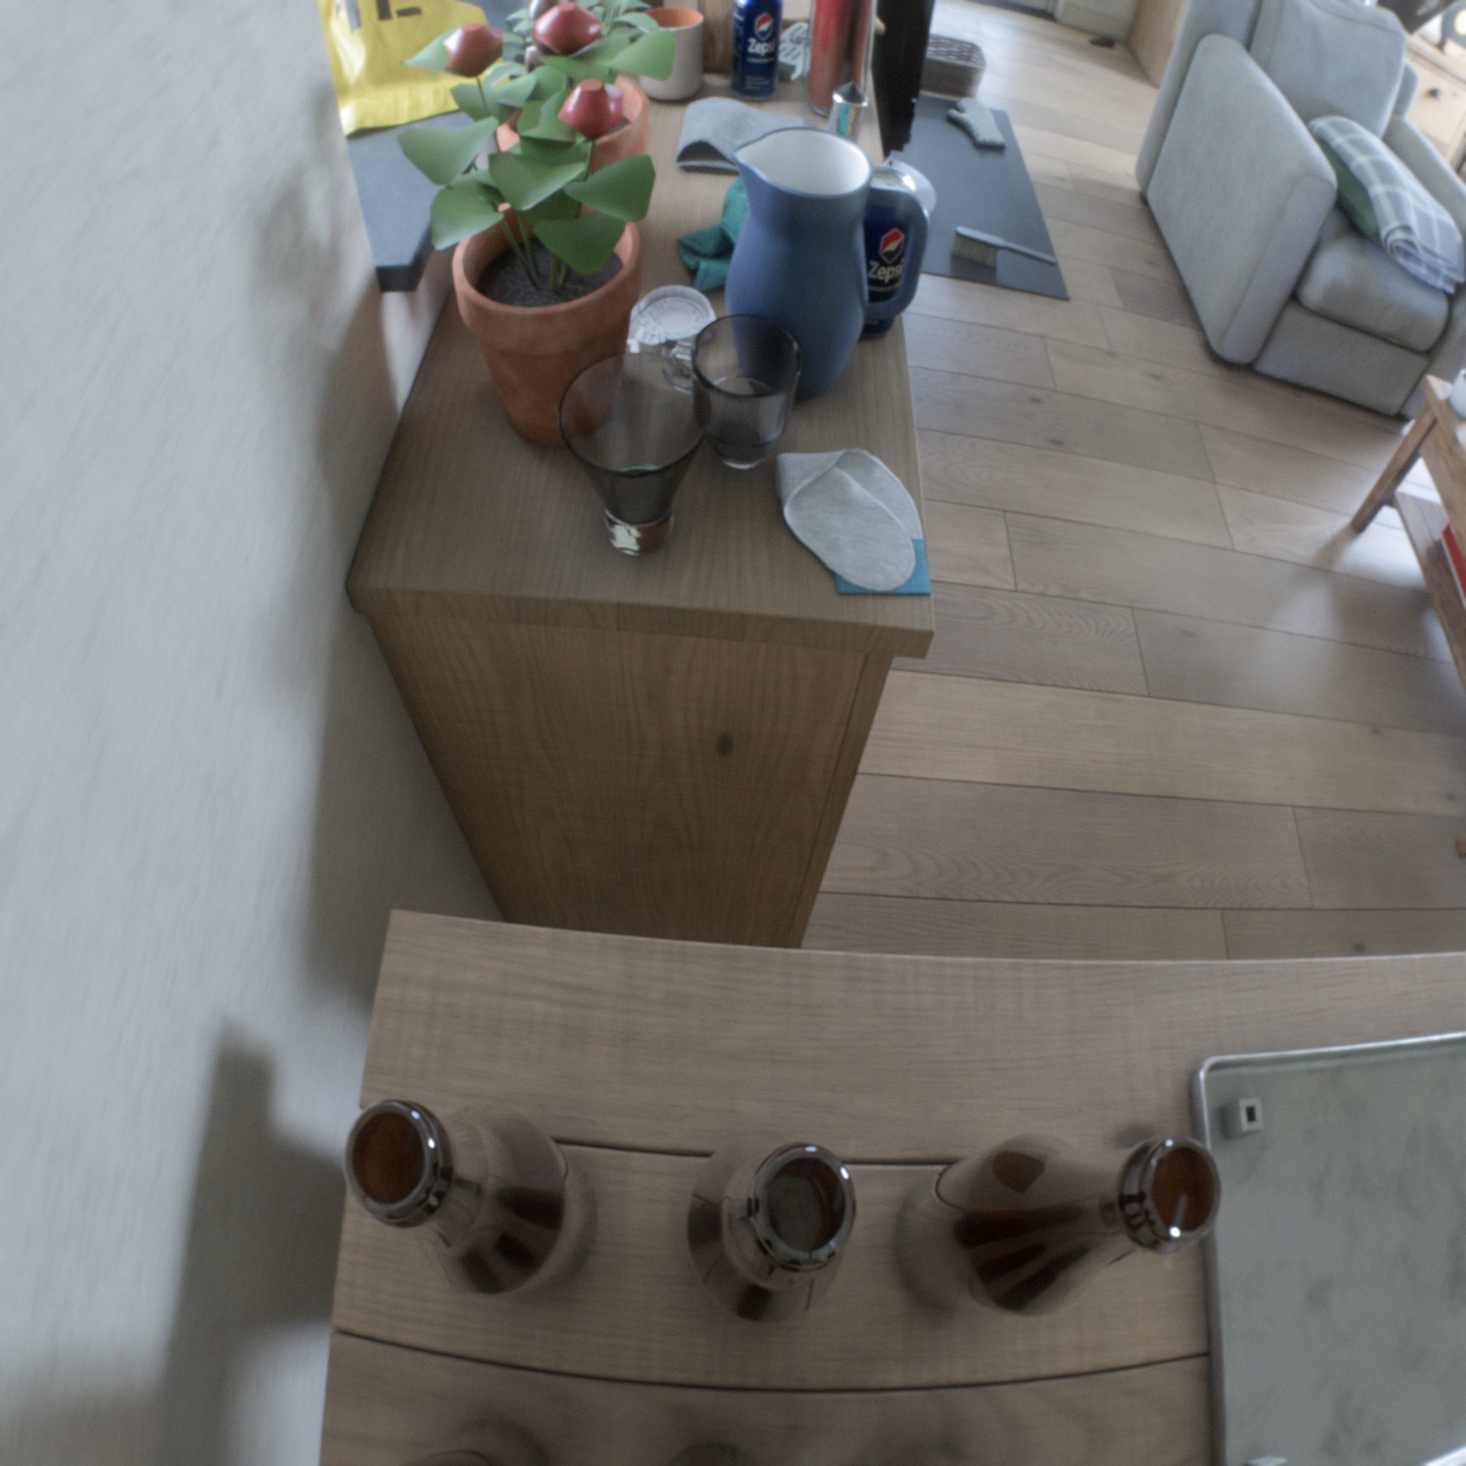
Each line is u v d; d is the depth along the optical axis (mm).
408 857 738
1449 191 1775
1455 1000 456
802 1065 423
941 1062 428
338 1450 318
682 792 808
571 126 462
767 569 597
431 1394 336
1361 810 1513
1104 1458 341
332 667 559
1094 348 2064
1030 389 1954
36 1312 244
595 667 656
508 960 434
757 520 616
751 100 915
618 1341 357
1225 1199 396
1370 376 2005
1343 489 1952
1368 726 1609
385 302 584
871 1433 346
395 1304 353
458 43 446
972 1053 431
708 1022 429
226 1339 396
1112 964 457
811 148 586
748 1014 432
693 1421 344
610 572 586
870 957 451
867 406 681
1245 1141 411
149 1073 346
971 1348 365
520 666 659
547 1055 414
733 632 596
